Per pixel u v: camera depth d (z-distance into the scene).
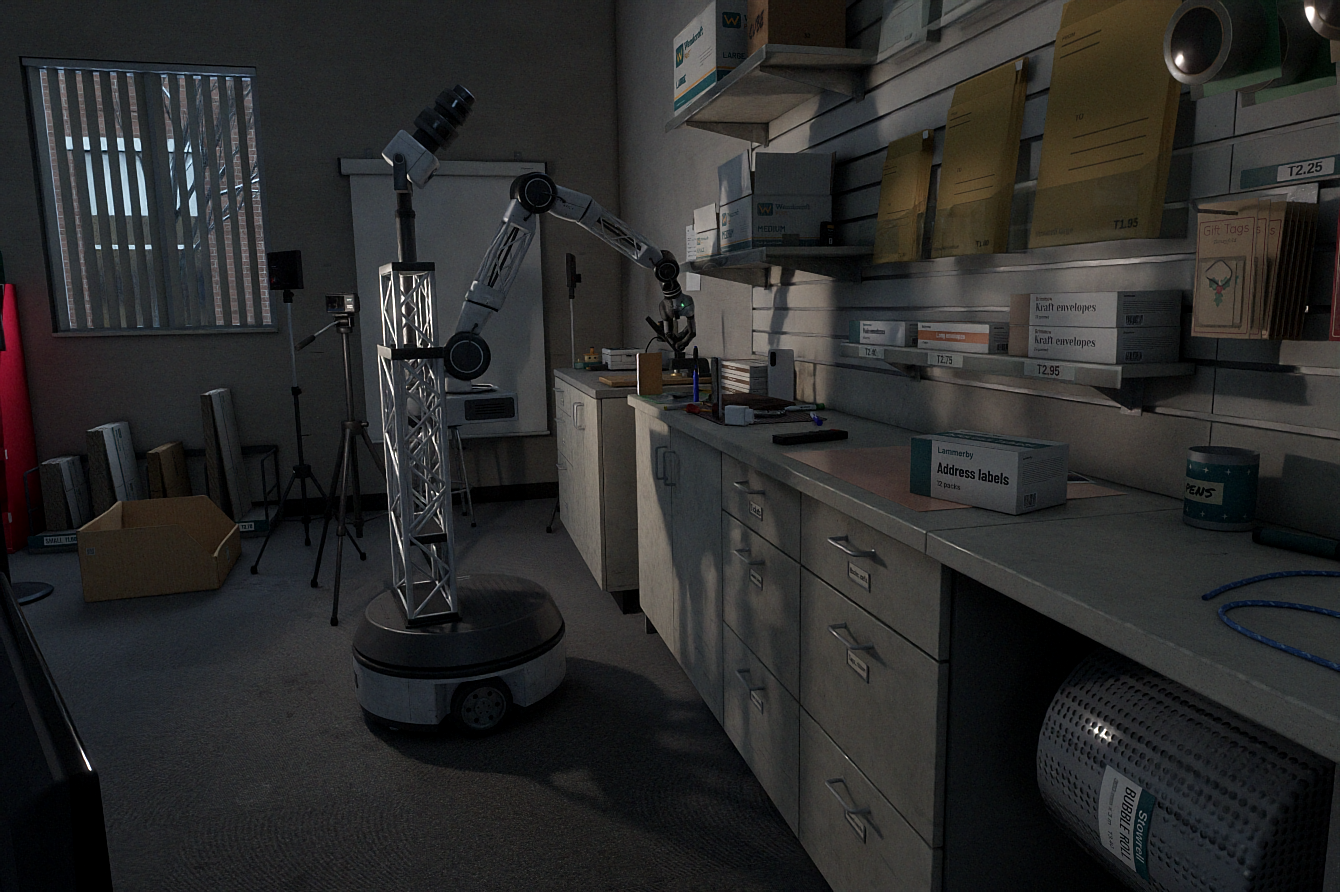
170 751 2.357
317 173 4.809
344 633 3.194
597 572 3.381
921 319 1.993
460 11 4.871
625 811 2.040
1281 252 1.063
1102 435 1.464
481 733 2.392
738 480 1.986
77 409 4.685
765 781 1.920
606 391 3.195
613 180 5.209
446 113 2.544
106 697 2.697
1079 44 1.423
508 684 2.468
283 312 4.867
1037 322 1.424
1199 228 1.116
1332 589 0.907
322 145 4.795
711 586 2.241
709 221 2.747
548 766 2.246
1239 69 1.024
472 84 4.940
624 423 3.231
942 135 1.872
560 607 3.429
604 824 1.990
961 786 1.227
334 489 3.580
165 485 4.443
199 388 4.817
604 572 3.296
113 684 2.790
